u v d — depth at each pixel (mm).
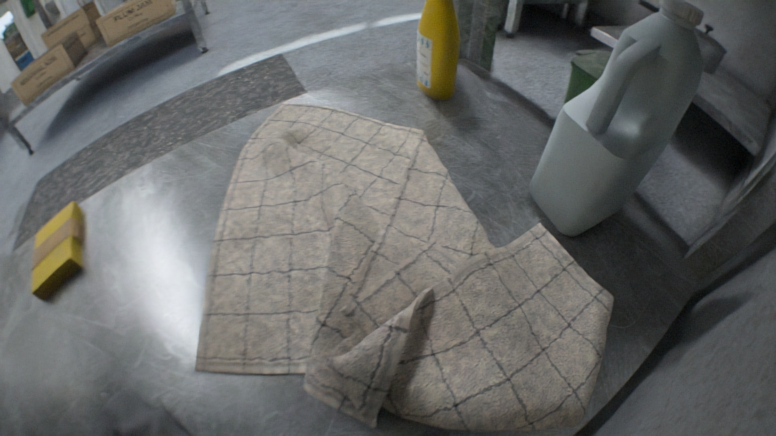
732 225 218
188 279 299
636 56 173
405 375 213
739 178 535
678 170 625
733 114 477
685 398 146
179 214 356
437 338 246
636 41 184
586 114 241
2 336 213
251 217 345
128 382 222
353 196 316
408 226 328
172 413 211
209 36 1287
